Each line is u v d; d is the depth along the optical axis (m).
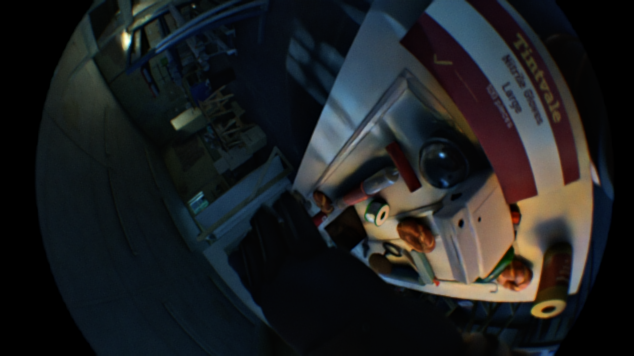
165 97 4.477
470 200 0.163
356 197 0.467
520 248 0.184
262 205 0.102
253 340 2.787
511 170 0.125
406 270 0.550
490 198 0.165
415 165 0.319
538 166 0.092
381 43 0.217
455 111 0.201
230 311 3.194
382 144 0.354
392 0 0.153
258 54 1.802
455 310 1.754
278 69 1.728
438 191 0.307
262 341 3.298
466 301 1.167
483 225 0.161
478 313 1.408
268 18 1.272
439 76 0.142
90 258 0.535
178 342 1.076
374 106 0.310
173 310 1.553
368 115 0.332
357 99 0.329
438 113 0.222
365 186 0.418
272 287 0.059
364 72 0.277
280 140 2.906
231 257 0.097
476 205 0.163
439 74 0.141
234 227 3.265
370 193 0.421
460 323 1.719
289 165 3.172
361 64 0.270
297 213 0.084
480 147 0.197
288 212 0.086
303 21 1.076
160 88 4.005
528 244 0.165
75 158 0.664
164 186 4.588
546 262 0.108
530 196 0.111
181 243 3.540
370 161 0.414
